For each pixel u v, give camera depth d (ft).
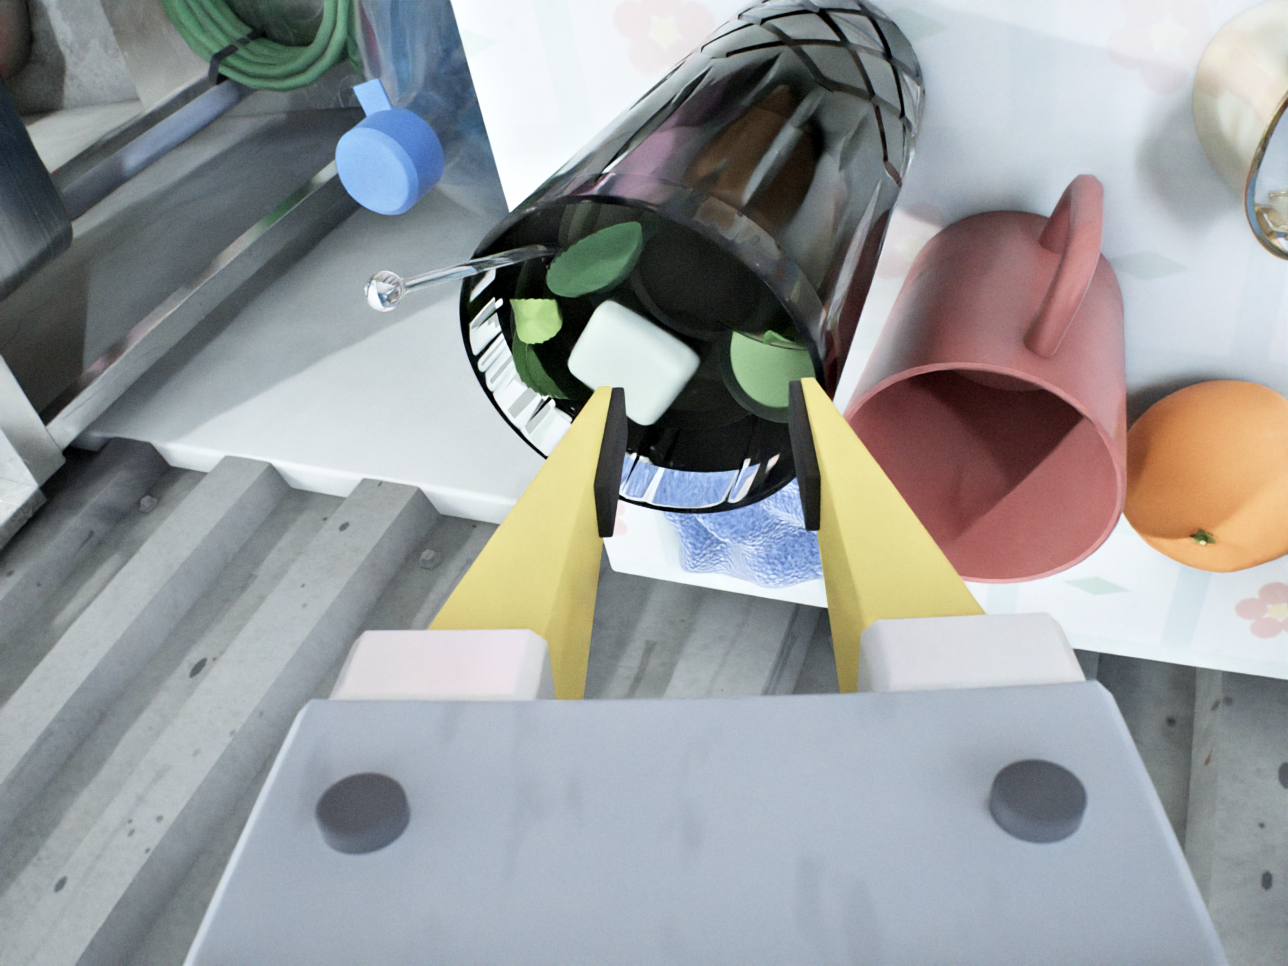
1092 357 0.847
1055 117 0.926
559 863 0.198
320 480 2.206
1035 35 0.881
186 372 2.619
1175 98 0.865
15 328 3.087
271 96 3.863
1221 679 1.407
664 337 0.692
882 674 0.276
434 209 3.085
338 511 2.063
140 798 1.585
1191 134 0.881
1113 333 0.913
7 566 2.127
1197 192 0.916
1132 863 0.184
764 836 0.201
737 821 0.205
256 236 2.797
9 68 4.936
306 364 2.527
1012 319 0.848
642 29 1.027
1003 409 1.124
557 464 0.446
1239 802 1.255
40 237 2.321
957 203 1.029
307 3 3.499
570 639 0.370
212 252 3.184
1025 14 0.871
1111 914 0.175
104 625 1.923
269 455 2.257
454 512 2.092
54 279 3.324
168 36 3.830
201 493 2.196
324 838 0.203
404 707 0.243
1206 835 1.251
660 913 0.186
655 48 1.037
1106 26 0.848
